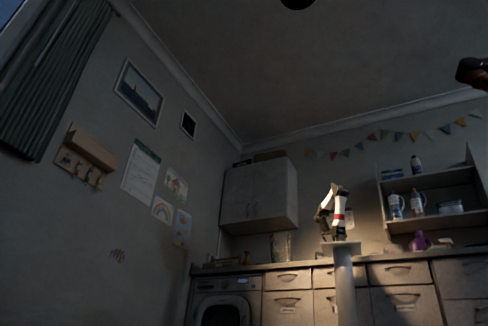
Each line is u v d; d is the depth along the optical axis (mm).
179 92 3103
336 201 2173
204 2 2529
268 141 3898
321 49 2812
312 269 2295
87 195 1982
